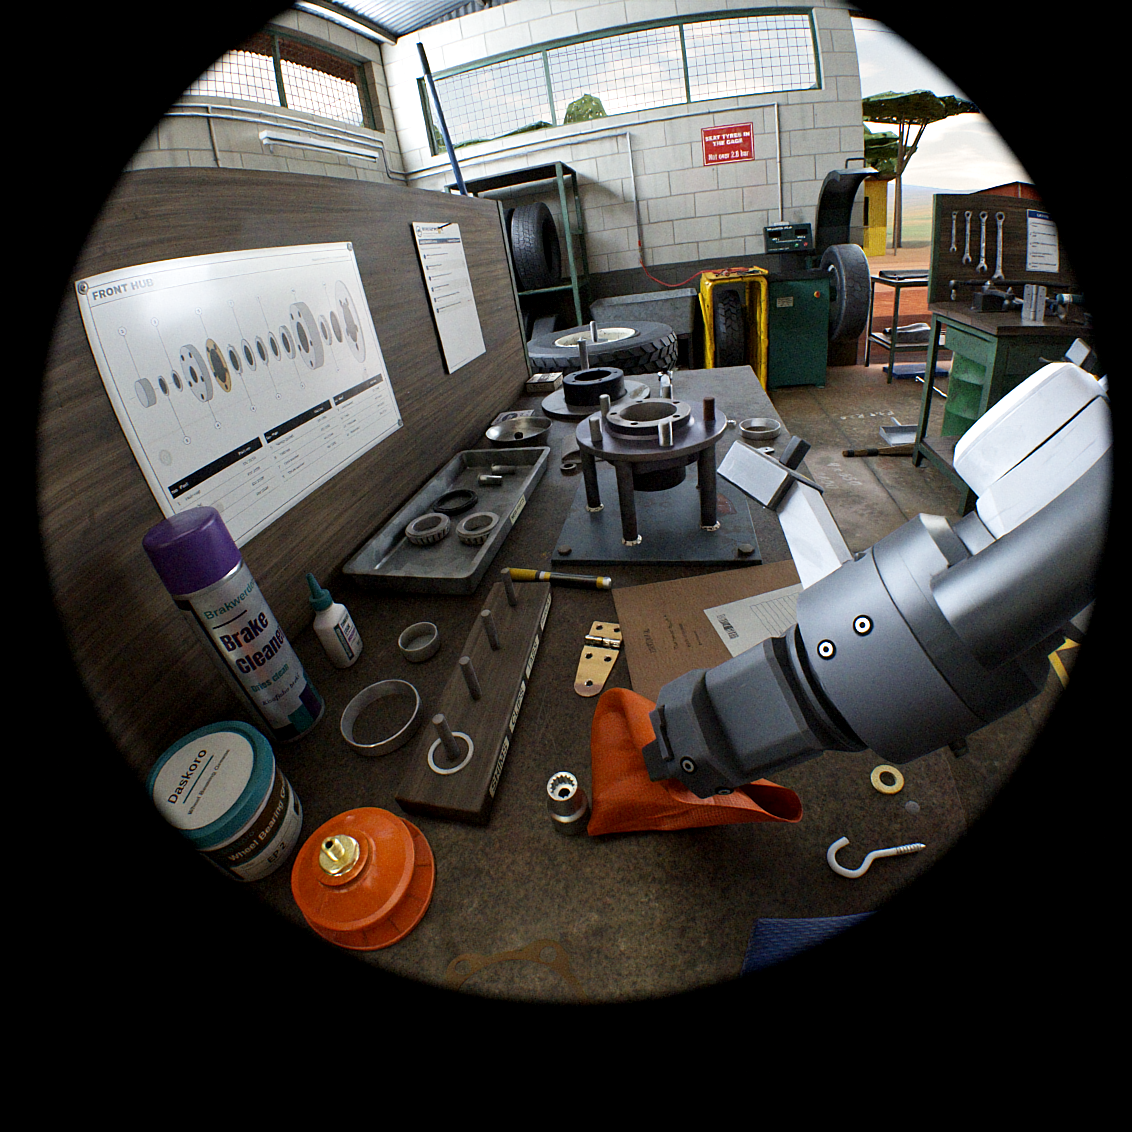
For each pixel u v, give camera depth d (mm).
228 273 478
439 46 3602
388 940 256
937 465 2143
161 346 404
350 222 684
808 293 3426
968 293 1989
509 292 1357
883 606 169
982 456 162
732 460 265
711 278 3267
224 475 474
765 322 3302
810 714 187
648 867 294
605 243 4113
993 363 1630
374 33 3328
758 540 614
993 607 123
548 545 674
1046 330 1500
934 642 152
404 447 815
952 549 160
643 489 651
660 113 3568
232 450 485
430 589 603
